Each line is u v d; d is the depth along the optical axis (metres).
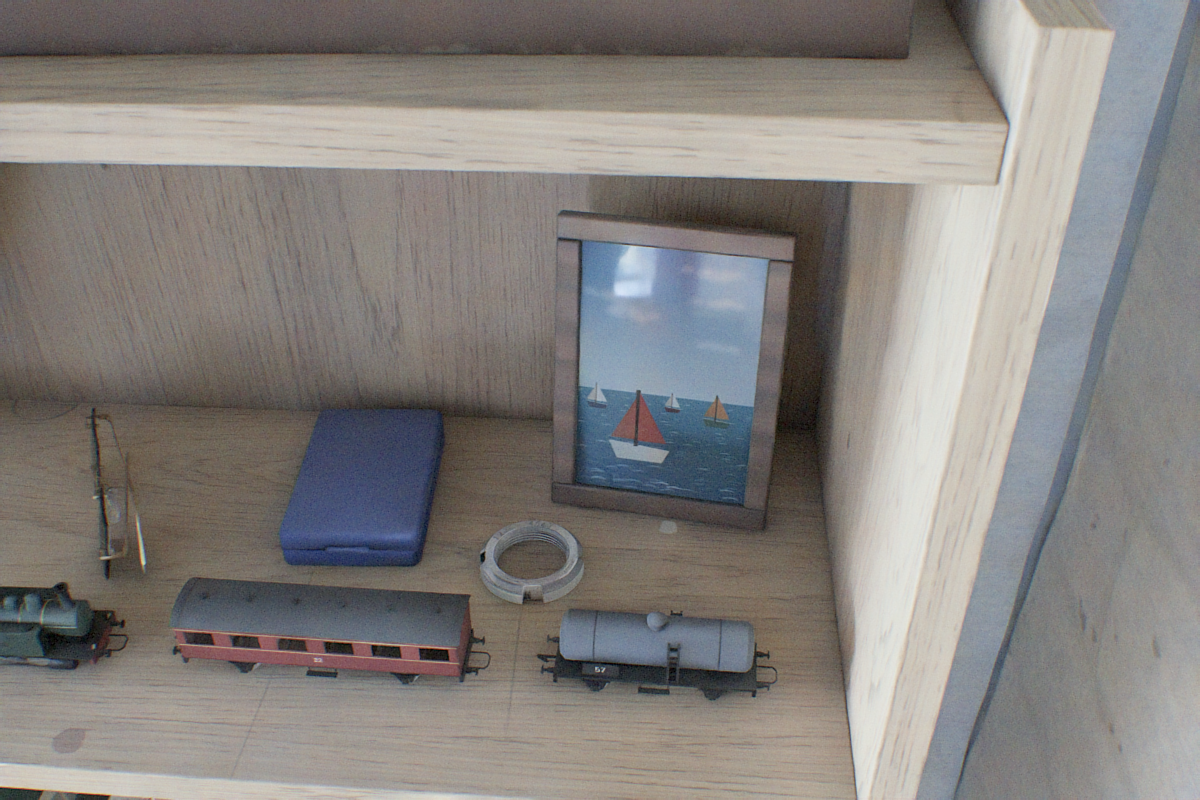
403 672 0.588
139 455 0.749
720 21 0.367
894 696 0.481
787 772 0.559
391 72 0.364
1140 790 0.647
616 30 0.369
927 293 0.439
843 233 0.671
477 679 0.605
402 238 0.702
